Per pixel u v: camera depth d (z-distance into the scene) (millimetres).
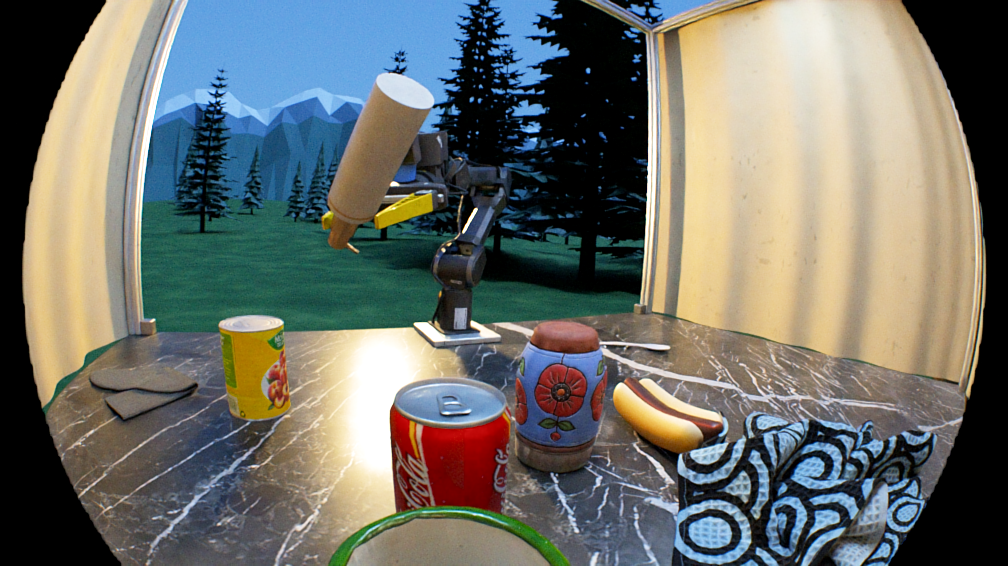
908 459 176
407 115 284
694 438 302
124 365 364
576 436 305
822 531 150
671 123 1094
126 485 161
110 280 431
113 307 438
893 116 473
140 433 239
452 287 744
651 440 349
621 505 261
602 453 345
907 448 178
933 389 345
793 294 752
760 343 775
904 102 428
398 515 125
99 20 165
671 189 1116
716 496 237
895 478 186
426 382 221
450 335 726
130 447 210
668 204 1127
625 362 644
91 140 322
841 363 585
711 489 243
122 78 366
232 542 166
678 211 1096
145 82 441
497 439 179
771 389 490
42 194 175
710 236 971
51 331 223
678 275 1097
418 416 180
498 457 182
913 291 466
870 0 402
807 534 158
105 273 416
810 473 227
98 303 393
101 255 403
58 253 250
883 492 138
